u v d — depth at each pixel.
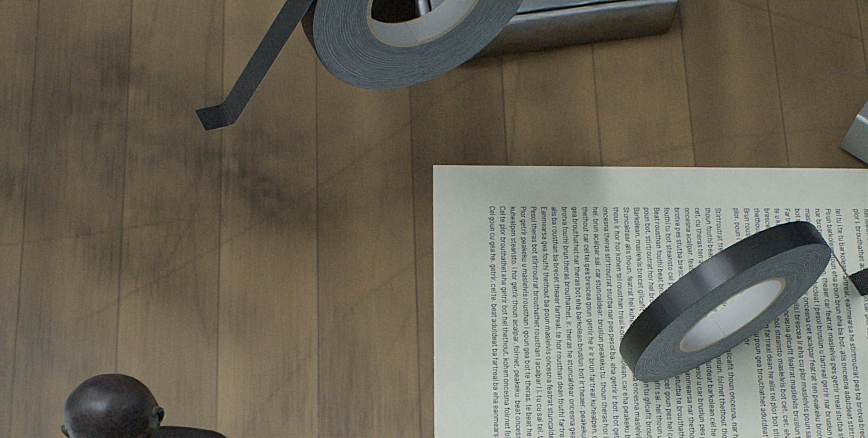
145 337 0.670
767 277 0.610
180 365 0.666
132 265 0.682
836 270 0.693
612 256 0.691
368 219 0.694
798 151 0.715
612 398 0.667
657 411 0.666
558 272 0.688
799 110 0.723
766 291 0.644
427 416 0.662
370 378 0.667
